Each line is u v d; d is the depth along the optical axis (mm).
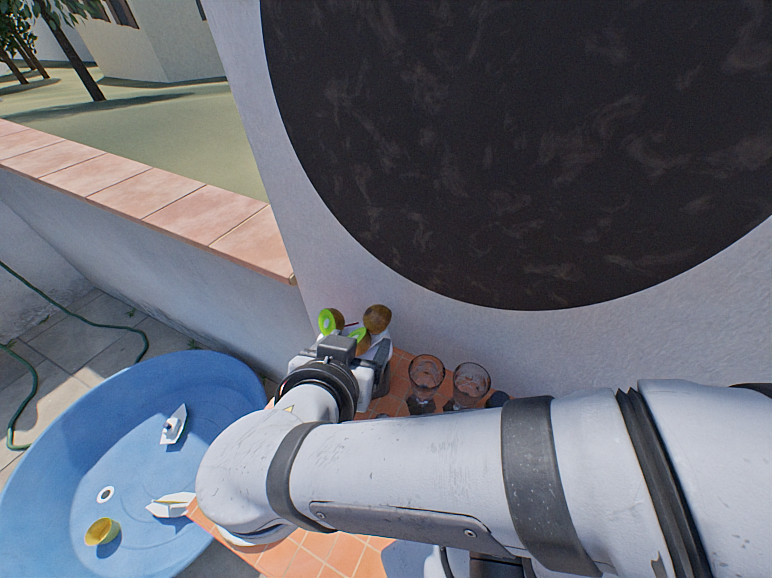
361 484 113
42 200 1235
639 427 78
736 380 410
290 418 182
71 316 1853
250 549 493
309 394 224
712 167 209
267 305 945
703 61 177
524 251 327
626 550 68
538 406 95
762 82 173
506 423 95
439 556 354
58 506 1150
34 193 1219
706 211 229
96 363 1643
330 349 279
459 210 326
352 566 482
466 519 90
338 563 484
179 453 1333
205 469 161
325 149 346
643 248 270
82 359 1657
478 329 576
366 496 111
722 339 380
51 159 1121
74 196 985
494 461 90
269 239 825
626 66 193
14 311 1704
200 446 1355
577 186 257
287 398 221
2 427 1407
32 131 1296
